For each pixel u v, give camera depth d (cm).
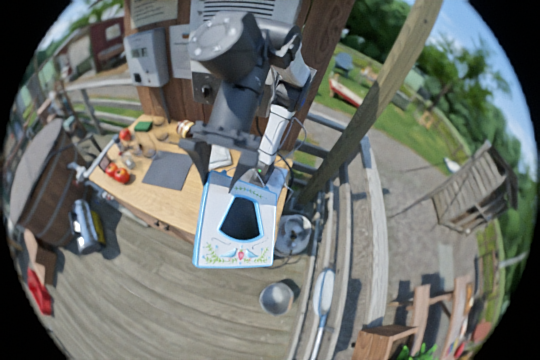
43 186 39.3
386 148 272.8
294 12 25.1
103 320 54.7
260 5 24.2
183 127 67.6
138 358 47.3
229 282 114.2
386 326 32.5
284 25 14.2
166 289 97.7
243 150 16.7
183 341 75.7
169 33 38.9
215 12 26.2
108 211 114.6
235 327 93.8
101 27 160.0
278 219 61.8
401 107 492.4
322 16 30.4
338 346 90.5
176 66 52.4
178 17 33.3
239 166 19.7
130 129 71.2
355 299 119.5
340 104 326.9
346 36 2127.7
